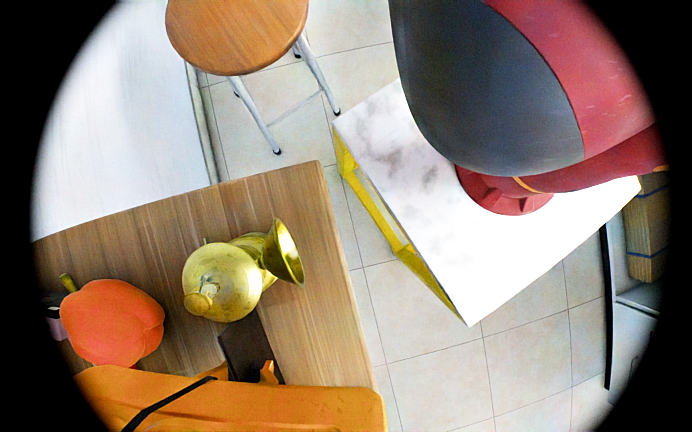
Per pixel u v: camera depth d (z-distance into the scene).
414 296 1.190
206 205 0.254
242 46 0.512
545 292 1.209
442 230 0.464
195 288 0.168
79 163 0.471
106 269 0.254
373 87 1.131
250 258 0.177
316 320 0.264
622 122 0.099
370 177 0.455
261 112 1.123
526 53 0.076
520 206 0.454
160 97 0.814
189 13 0.504
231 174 1.134
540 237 0.470
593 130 0.100
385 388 1.212
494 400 1.235
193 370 0.263
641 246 0.998
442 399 1.225
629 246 1.067
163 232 0.254
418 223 0.462
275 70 1.114
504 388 1.233
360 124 0.449
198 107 1.065
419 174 0.457
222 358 0.263
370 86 1.130
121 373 0.160
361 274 1.176
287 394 0.163
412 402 1.221
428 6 0.081
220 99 1.114
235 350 0.200
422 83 0.114
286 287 0.261
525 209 0.452
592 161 0.260
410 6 0.088
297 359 0.266
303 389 0.169
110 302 0.204
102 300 0.201
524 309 1.211
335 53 1.118
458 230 0.465
